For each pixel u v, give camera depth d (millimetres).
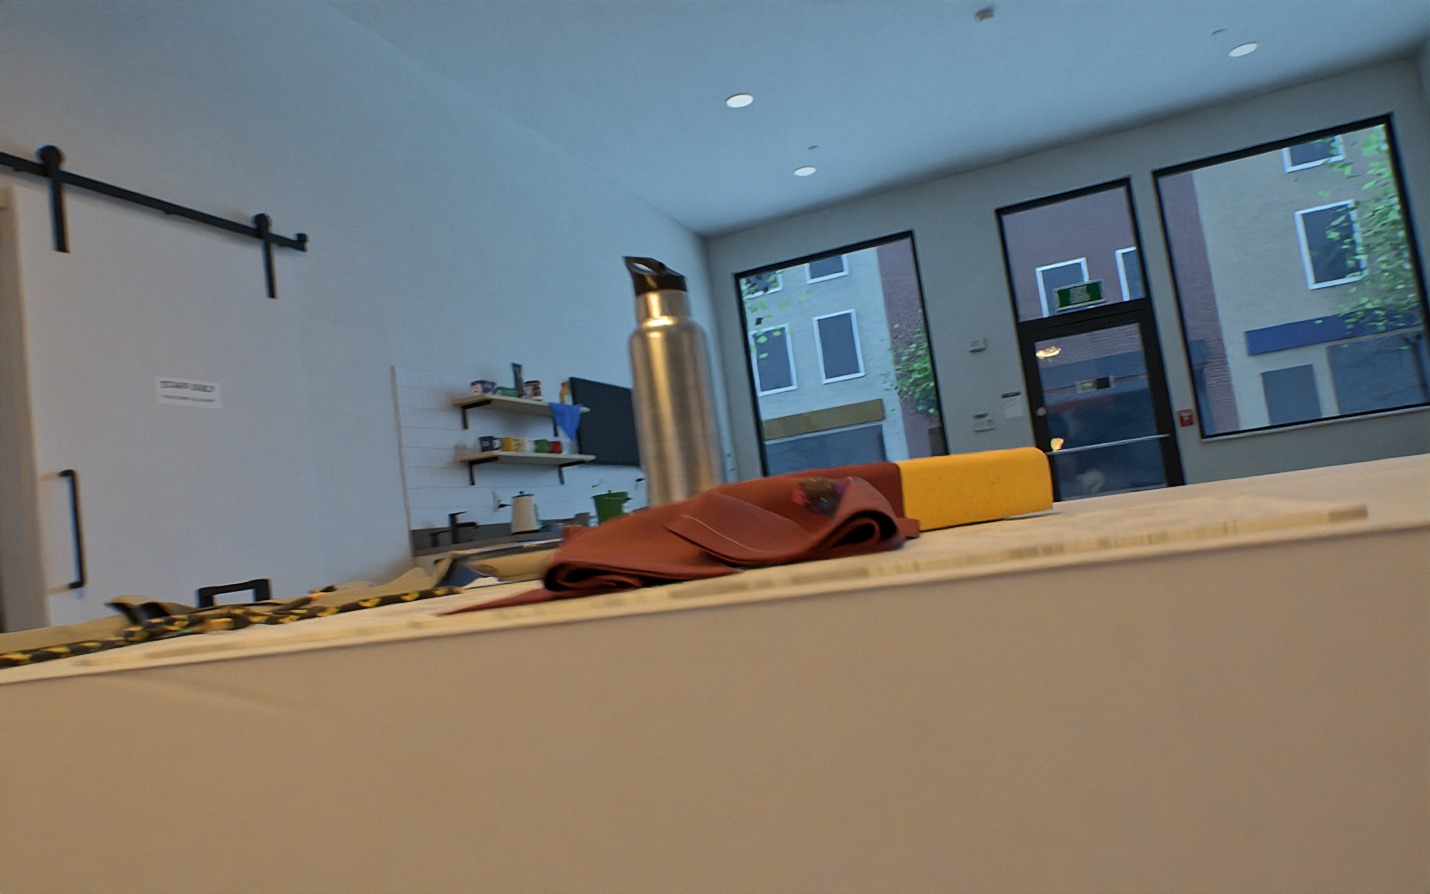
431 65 5098
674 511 405
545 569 341
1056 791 227
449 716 294
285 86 4079
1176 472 7364
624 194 7270
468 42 4925
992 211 7870
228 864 325
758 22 5135
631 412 6651
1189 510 351
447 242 5018
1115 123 7322
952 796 236
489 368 5202
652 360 788
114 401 3057
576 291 6291
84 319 3004
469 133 5380
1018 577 232
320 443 3952
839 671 248
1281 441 7043
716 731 260
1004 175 7838
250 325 3626
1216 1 5585
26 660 538
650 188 7356
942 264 8019
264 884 318
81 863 353
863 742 245
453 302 4986
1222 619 215
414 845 295
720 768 259
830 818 247
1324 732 206
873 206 8252
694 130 6409
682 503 407
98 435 2989
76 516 2830
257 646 378
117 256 3146
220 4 3808
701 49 5340
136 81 3387
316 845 310
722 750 259
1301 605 209
